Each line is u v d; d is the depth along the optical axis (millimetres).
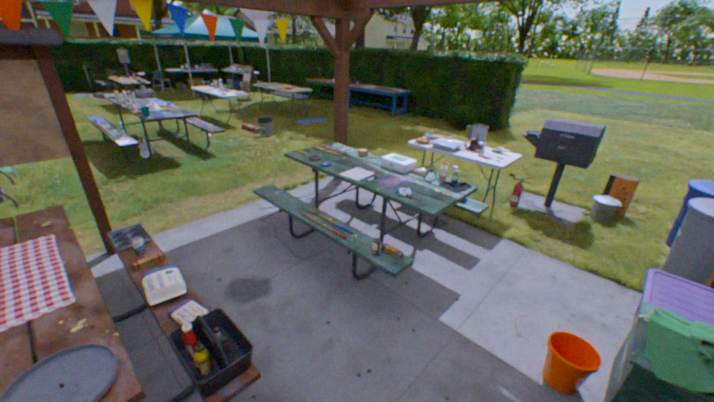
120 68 11880
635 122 9580
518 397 1841
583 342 1894
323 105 10457
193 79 12859
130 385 1059
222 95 7036
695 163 5998
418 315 2382
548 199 4093
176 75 13284
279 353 2049
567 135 3616
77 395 1002
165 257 2187
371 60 9818
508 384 1912
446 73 8238
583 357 1898
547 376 1909
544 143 3802
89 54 11163
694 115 11203
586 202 4341
